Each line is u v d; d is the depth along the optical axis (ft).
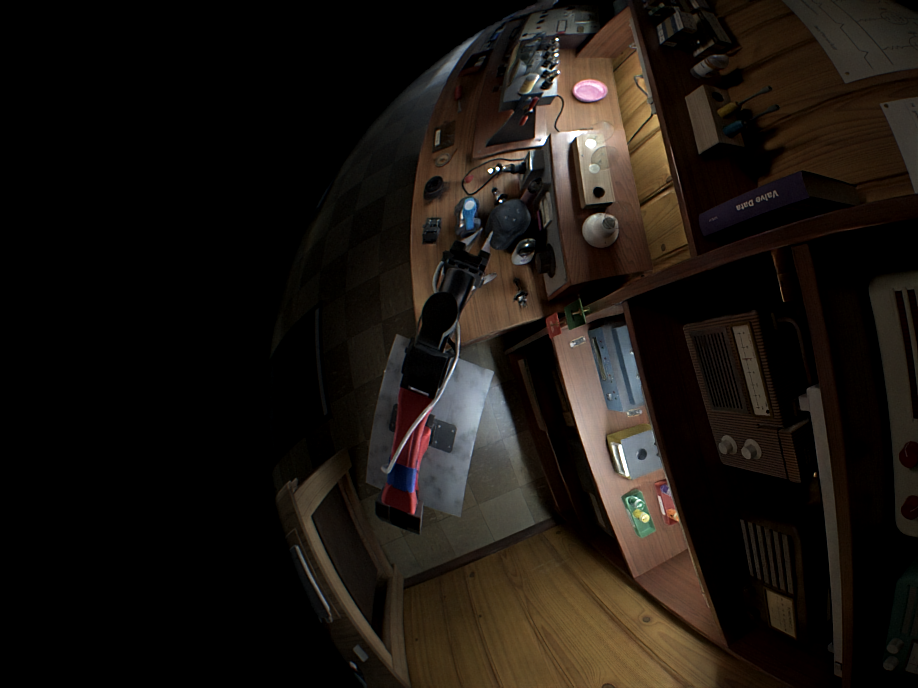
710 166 2.118
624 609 3.307
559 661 2.596
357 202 2.556
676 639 2.821
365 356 3.447
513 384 5.080
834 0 0.900
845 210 0.872
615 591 3.612
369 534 3.156
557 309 3.001
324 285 2.534
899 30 0.861
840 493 1.237
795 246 1.053
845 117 1.669
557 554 4.491
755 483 2.471
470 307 2.519
